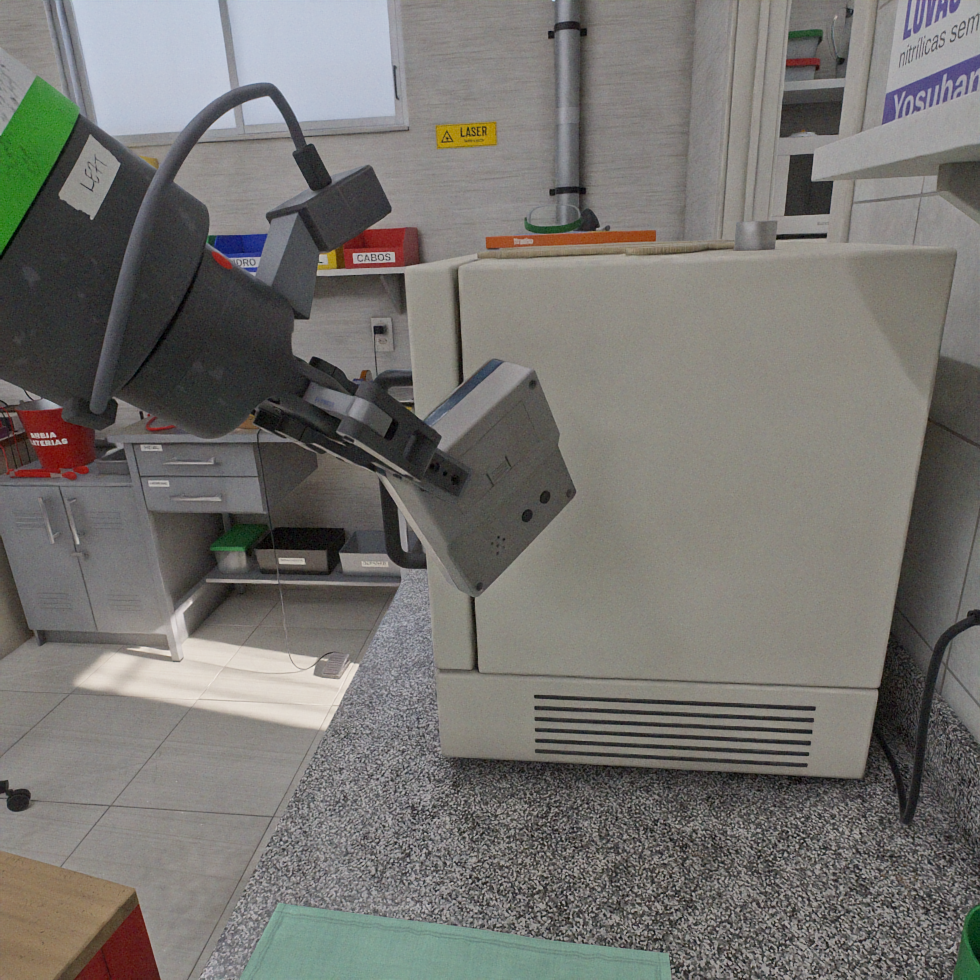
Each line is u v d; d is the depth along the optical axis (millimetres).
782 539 547
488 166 2311
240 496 2222
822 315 488
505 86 2225
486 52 2199
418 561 636
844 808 606
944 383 632
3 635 2550
